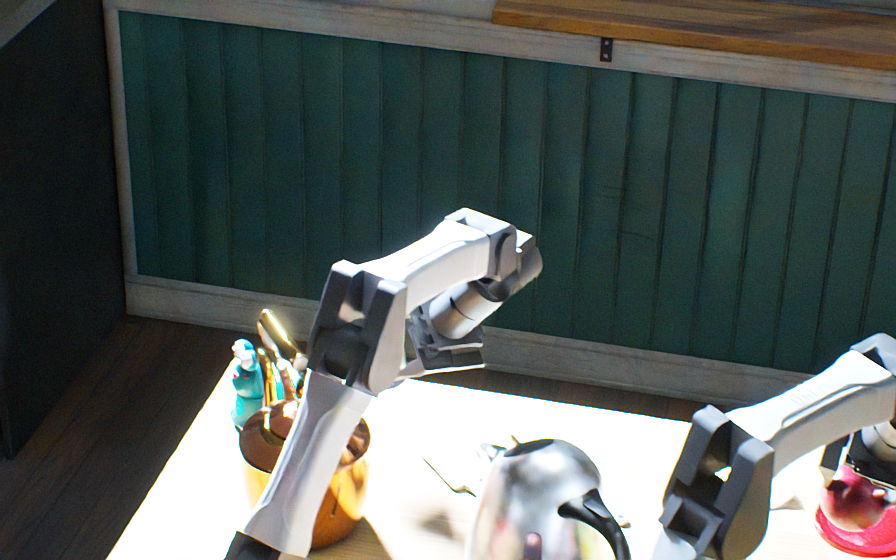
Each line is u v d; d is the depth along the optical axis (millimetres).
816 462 2412
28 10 3565
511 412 2493
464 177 3920
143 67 3972
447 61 3793
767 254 3842
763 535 1764
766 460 1711
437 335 2265
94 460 3806
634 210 3864
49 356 3907
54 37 3705
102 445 3852
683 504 1768
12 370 3732
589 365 4080
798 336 3922
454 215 2174
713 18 3492
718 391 4035
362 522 2276
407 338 4159
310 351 2023
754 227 3818
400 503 2312
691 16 3498
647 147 3784
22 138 3624
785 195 3765
